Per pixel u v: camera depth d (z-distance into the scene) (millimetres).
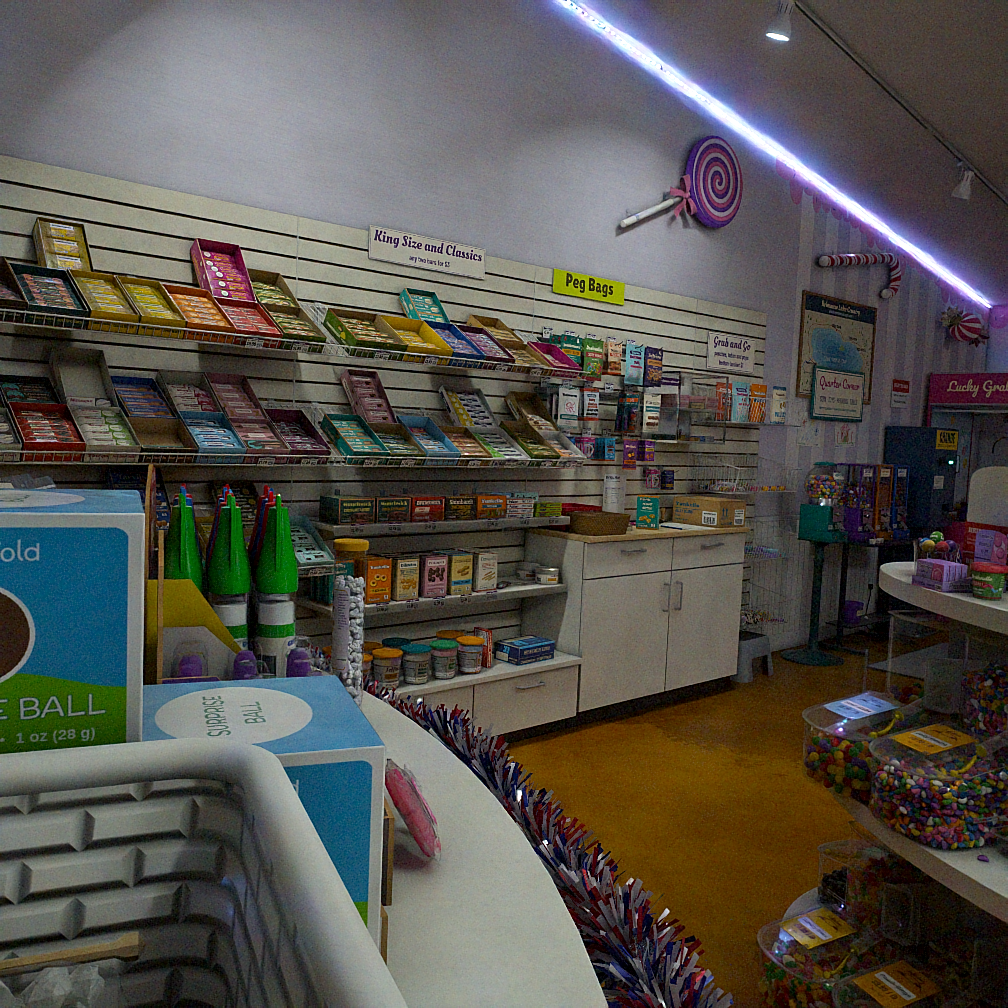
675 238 4937
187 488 3267
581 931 546
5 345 2848
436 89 3843
